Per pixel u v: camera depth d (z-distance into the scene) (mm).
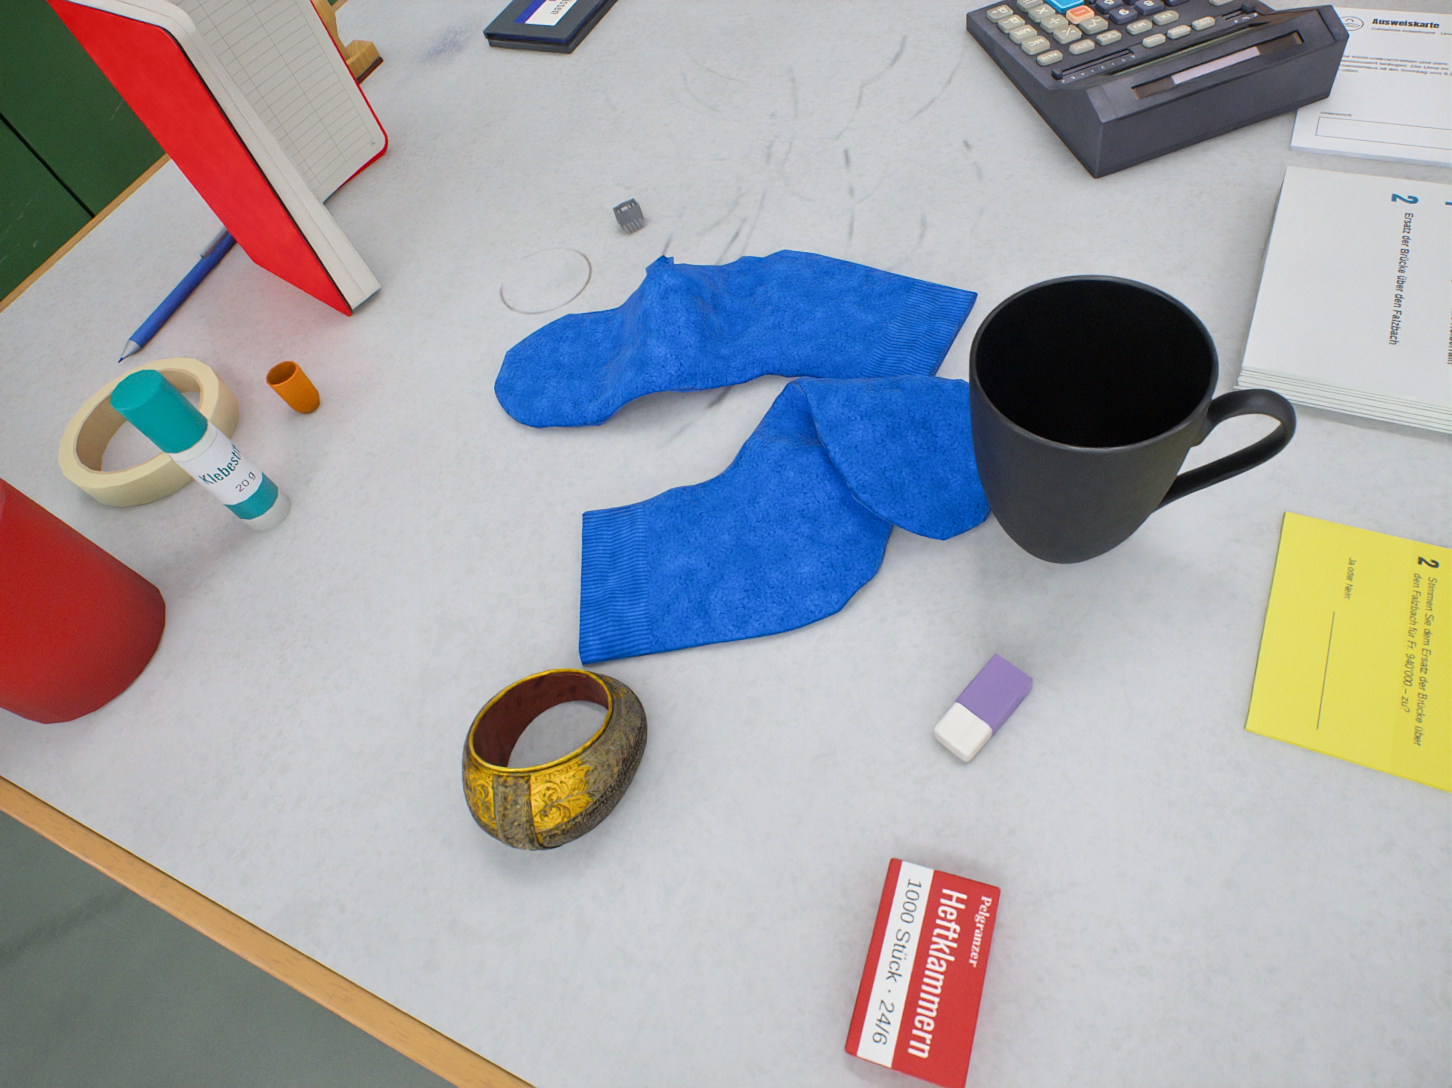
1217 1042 298
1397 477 399
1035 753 359
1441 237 444
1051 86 554
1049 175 544
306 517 489
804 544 415
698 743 384
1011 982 317
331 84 620
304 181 513
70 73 1444
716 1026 324
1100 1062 300
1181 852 331
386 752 405
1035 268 504
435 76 726
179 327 600
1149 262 493
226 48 560
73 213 1499
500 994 342
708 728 387
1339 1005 298
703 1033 324
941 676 383
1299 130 527
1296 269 448
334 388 542
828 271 515
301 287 595
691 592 412
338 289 555
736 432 474
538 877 364
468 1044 334
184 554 489
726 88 650
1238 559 390
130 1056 1079
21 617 392
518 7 739
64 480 536
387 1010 345
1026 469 324
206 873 387
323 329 574
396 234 617
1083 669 375
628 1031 328
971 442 429
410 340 555
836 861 349
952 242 526
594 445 485
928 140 581
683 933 343
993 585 402
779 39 674
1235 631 373
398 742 407
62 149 1461
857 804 360
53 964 1157
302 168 626
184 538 495
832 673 392
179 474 511
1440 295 425
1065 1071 300
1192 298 474
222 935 371
